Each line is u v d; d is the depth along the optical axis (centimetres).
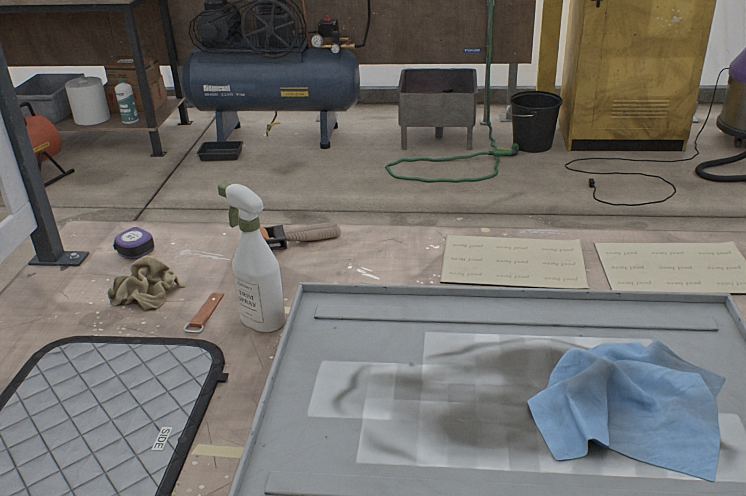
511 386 105.9
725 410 100.3
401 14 403.3
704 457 93.1
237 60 389.0
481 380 107.3
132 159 401.8
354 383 107.7
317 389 106.9
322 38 378.3
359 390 106.4
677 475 91.0
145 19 419.2
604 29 352.6
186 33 421.1
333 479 91.7
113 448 103.6
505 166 376.5
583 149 389.1
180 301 135.4
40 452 103.5
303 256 147.5
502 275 138.3
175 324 129.3
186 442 104.1
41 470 100.6
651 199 339.8
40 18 425.0
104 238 156.8
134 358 120.7
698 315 118.8
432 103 382.5
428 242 150.4
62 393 114.1
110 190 369.2
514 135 392.6
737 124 377.1
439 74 416.4
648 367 104.7
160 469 100.0
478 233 152.9
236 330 127.2
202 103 399.3
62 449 103.8
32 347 125.1
